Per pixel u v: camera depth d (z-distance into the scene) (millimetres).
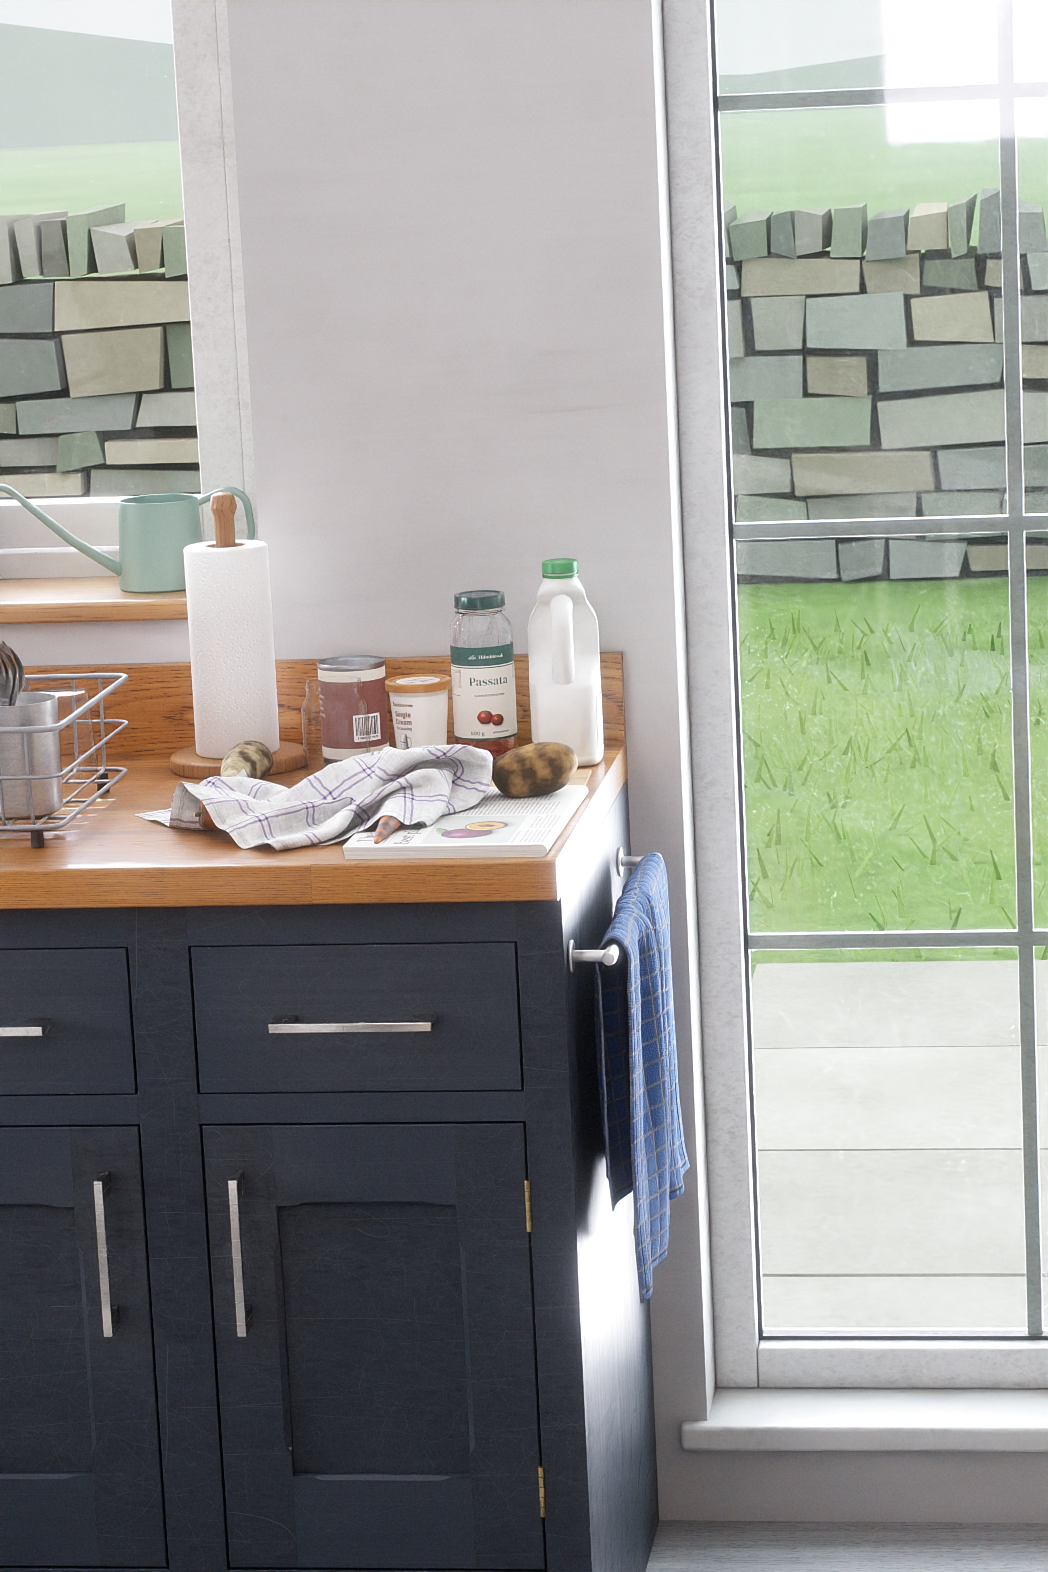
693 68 4377
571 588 4282
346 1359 3987
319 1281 3975
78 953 3932
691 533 4477
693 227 4411
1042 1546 4471
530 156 4315
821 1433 4531
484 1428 3972
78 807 4198
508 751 4083
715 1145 4612
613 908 4276
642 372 4344
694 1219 4523
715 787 4530
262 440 4415
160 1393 4011
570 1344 3943
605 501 4377
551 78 4296
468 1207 3930
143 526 4488
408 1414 3990
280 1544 4025
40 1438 4047
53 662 4497
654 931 4119
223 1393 4002
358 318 4374
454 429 4384
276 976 3910
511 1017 3886
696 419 4452
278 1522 4021
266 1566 4032
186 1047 3936
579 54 4287
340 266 4366
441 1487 3990
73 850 3975
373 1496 4002
